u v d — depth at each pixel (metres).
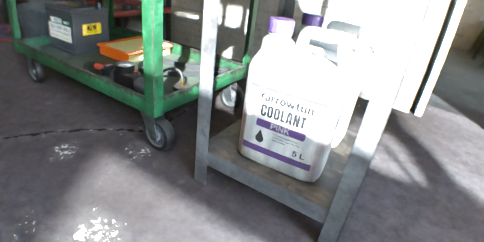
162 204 0.630
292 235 0.599
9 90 1.010
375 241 0.606
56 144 0.766
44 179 0.642
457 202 0.751
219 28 1.669
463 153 1.011
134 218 0.585
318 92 0.507
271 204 0.672
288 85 0.528
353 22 1.282
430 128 1.171
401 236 0.625
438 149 1.015
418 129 1.146
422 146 1.020
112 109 0.980
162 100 0.706
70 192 0.621
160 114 0.718
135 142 0.825
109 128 0.873
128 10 1.451
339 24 0.656
